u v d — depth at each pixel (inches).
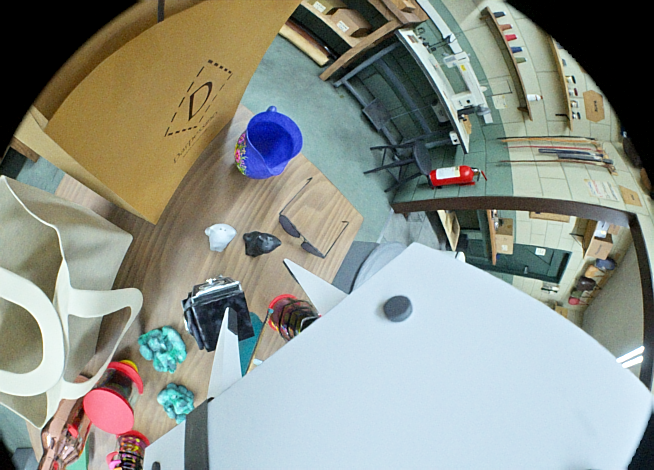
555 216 43.68
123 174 3.47
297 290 17.62
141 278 9.94
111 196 5.64
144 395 10.79
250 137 10.78
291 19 21.56
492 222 58.77
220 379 3.67
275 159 12.83
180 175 9.18
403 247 28.15
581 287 49.28
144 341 10.15
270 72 30.36
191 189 10.66
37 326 3.78
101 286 7.31
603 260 28.60
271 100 34.01
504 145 36.47
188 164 9.28
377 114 48.46
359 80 45.94
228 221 12.87
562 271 61.05
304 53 32.06
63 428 3.08
